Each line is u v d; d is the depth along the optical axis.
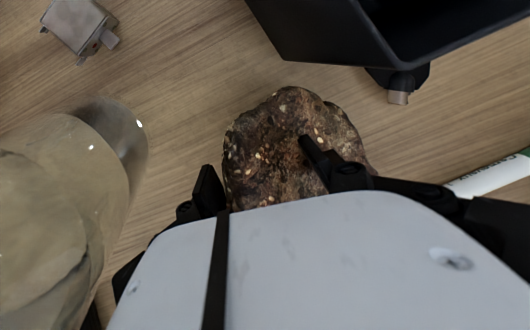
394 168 0.160
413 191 0.075
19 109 0.226
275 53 0.176
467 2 0.097
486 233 0.060
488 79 0.149
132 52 0.201
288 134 0.136
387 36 0.108
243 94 0.181
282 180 0.131
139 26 0.200
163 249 0.084
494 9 0.080
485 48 0.149
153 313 0.059
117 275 0.104
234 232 0.074
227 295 0.053
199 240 0.079
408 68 0.077
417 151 0.157
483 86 0.149
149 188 0.197
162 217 0.195
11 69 0.228
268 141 0.132
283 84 0.175
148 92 0.198
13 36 0.228
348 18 0.085
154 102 0.197
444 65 0.154
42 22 0.188
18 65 0.227
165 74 0.195
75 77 0.213
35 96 0.222
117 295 0.093
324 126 0.140
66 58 0.215
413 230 0.051
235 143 0.129
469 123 0.151
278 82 0.176
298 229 0.064
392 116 0.160
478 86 0.150
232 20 0.183
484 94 0.149
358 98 0.164
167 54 0.194
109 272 0.205
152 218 0.197
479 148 0.150
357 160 0.144
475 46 0.150
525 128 0.145
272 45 0.177
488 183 0.141
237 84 0.182
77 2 0.181
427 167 0.156
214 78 0.186
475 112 0.150
